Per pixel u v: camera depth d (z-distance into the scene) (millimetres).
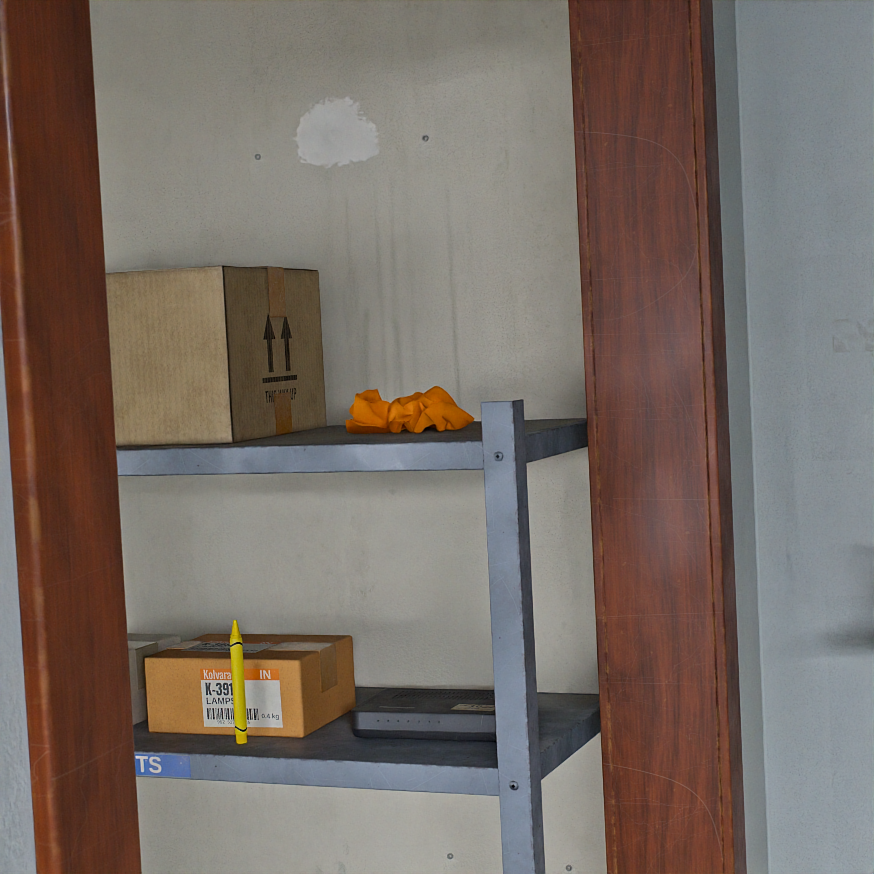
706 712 1890
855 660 2066
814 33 2030
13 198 698
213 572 2372
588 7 1880
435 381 2234
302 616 2328
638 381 1890
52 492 716
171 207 2355
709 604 1880
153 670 2054
